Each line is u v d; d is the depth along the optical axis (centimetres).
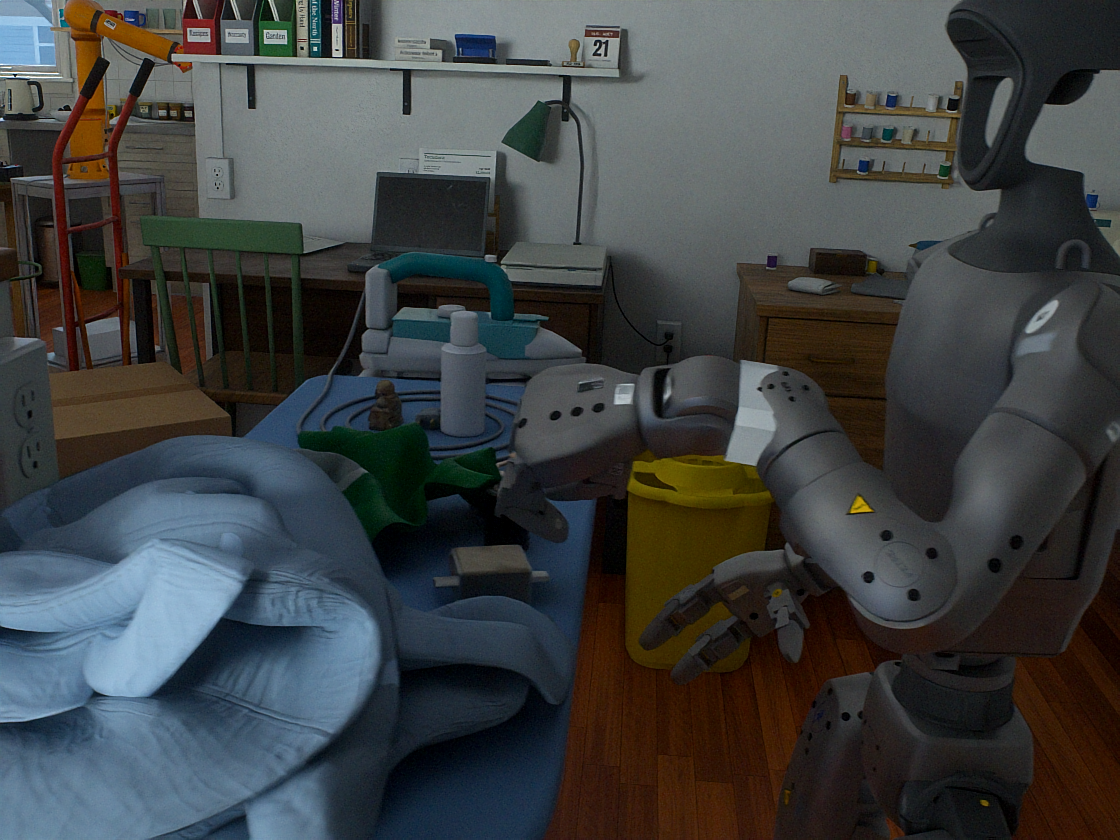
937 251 86.0
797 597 109.4
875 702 91.2
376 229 295.7
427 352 136.2
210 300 326.1
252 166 319.7
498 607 66.3
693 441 69.6
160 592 47.3
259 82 312.4
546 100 307.5
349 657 51.5
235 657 52.6
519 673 59.1
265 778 45.7
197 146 319.3
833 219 310.6
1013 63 70.4
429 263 136.3
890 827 192.0
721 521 226.1
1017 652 80.8
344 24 289.8
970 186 77.0
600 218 315.9
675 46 300.4
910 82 298.0
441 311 138.0
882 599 60.5
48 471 80.9
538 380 75.3
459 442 110.6
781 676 240.5
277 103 313.8
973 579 60.2
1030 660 250.9
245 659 52.6
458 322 109.3
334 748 48.8
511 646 60.0
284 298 325.1
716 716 224.4
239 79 312.6
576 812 193.1
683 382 69.6
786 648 100.9
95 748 47.2
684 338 324.2
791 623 103.1
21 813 44.6
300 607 49.1
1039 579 75.6
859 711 99.4
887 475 87.2
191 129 565.3
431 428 112.1
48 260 605.4
